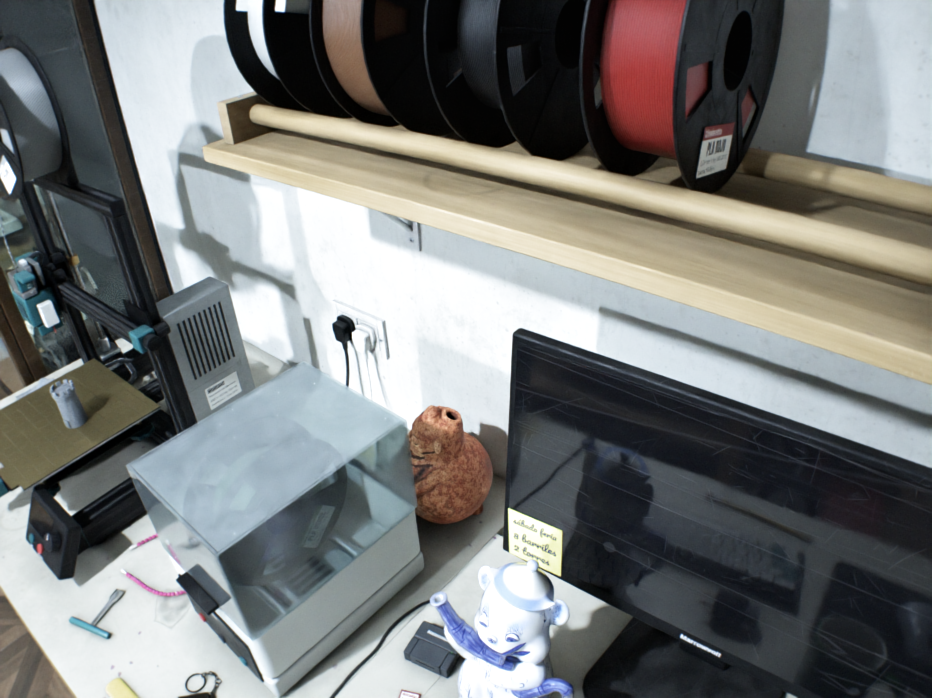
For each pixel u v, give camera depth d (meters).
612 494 0.671
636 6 0.398
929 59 0.459
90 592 0.888
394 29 0.542
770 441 0.544
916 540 0.498
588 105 0.431
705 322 0.694
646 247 0.458
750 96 0.496
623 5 0.403
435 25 0.480
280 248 1.158
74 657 0.803
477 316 0.915
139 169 1.383
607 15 0.410
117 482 1.069
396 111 0.570
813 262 0.431
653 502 0.644
